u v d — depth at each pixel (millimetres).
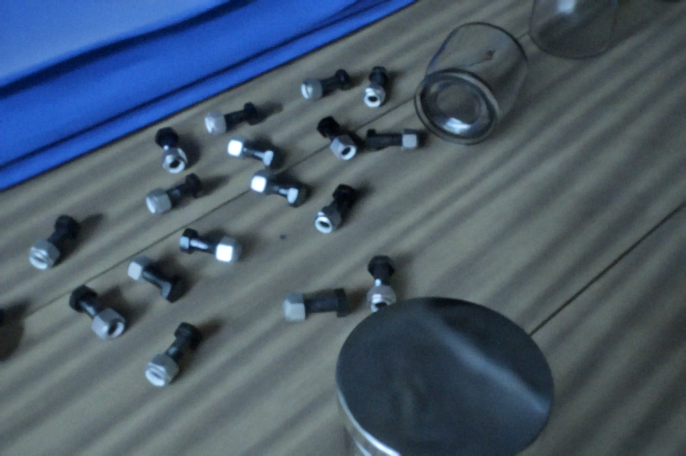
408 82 1059
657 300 809
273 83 1050
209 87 1020
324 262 834
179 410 708
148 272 795
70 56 908
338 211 865
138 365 740
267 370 740
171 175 922
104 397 716
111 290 801
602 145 977
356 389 449
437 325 481
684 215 895
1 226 859
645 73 1086
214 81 1030
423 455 422
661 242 865
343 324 779
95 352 749
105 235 854
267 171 895
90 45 920
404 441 427
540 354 468
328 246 850
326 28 1122
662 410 720
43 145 907
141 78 972
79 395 717
